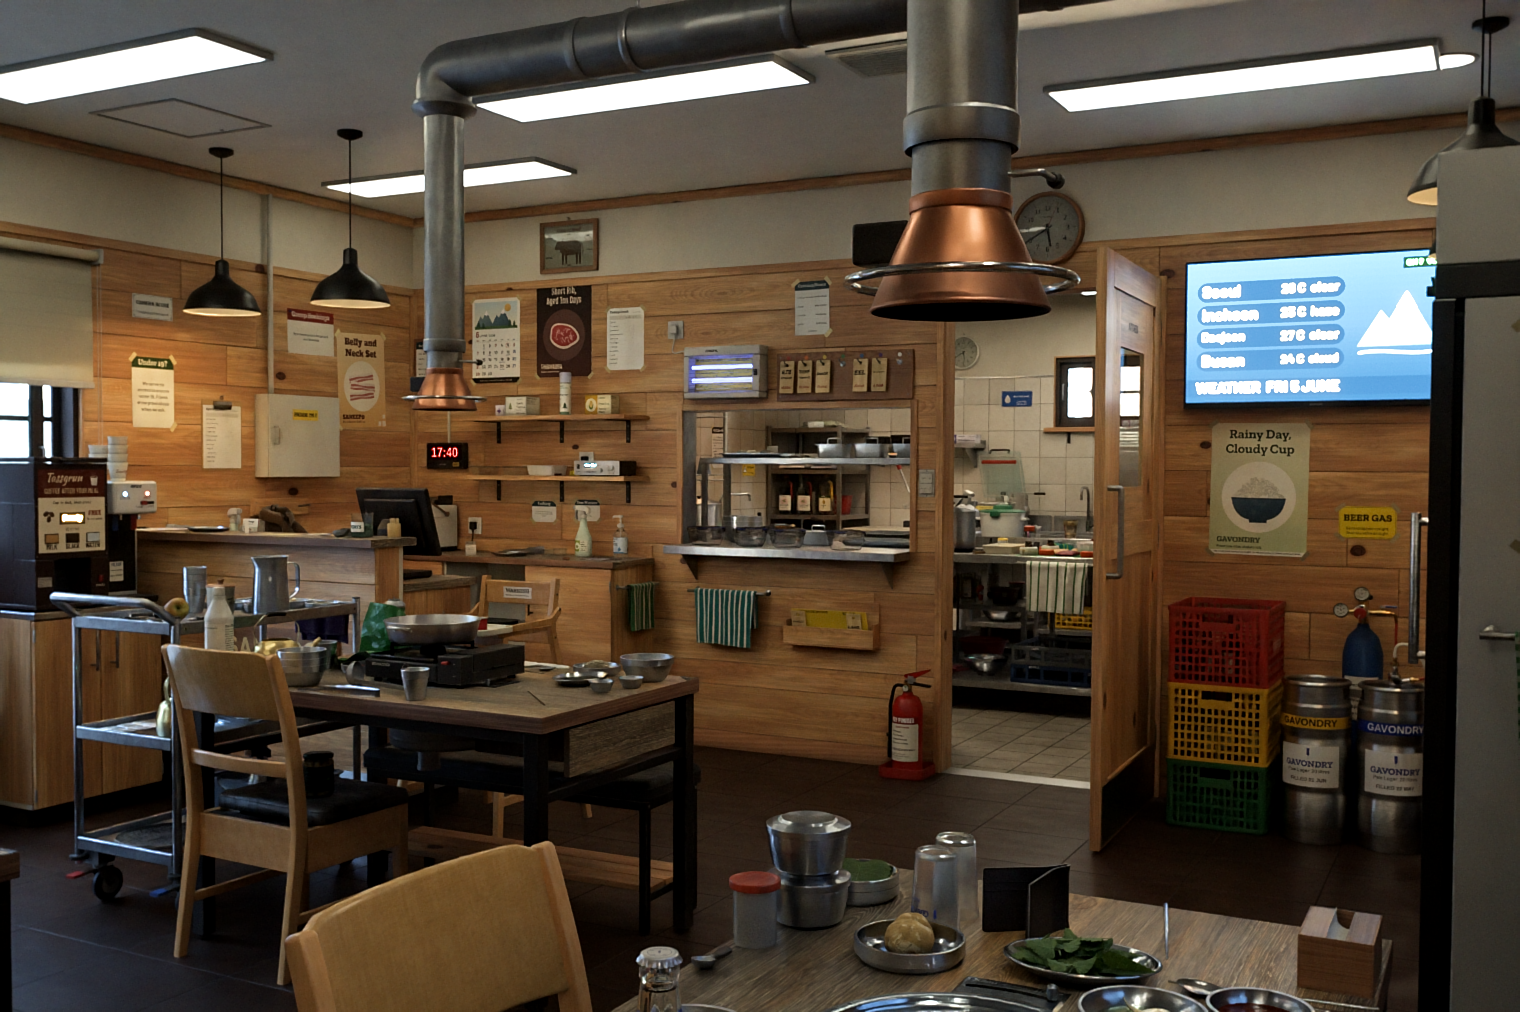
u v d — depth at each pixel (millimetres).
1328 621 5373
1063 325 10478
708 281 6591
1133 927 1839
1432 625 2626
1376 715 4869
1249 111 5082
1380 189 5250
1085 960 1631
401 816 3934
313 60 4499
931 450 6100
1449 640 2624
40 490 5061
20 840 4946
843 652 6320
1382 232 5249
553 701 3586
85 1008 3423
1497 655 2577
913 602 6158
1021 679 7647
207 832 3809
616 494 6862
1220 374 5454
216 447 6303
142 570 5659
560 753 3490
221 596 3908
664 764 4168
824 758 6374
